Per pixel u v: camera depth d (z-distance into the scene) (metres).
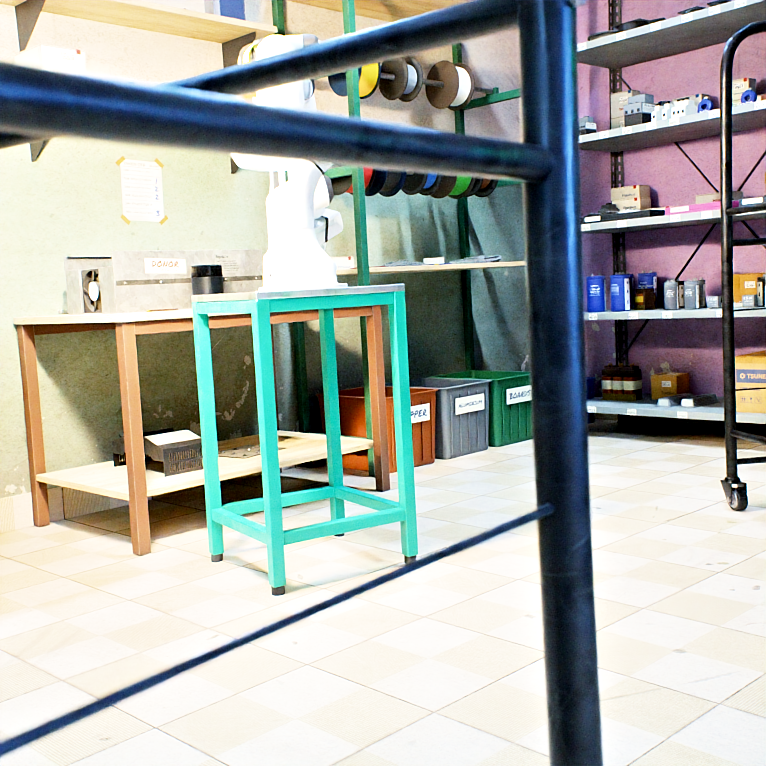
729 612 1.915
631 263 4.298
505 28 0.520
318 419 3.770
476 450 3.787
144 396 3.243
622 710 1.513
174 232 3.306
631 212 3.805
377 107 3.944
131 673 1.770
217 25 3.193
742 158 3.911
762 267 3.895
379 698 1.596
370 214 3.933
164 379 3.293
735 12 3.466
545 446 0.517
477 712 1.527
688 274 4.115
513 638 1.825
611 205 4.077
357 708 1.564
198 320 2.390
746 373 3.565
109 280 2.659
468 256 4.289
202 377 2.402
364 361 3.389
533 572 2.220
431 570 2.275
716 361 4.067
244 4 3.294
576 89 0.503
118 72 3.154
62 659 1.864
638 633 1.824
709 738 1.418
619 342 4.356
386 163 0.400
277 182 2.703
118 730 1.546
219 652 0.338
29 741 0.283
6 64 0.270
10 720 1.615
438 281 4.224
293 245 2.263
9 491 2.943
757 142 3.864
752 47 3.847
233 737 1.493
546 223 0.503
